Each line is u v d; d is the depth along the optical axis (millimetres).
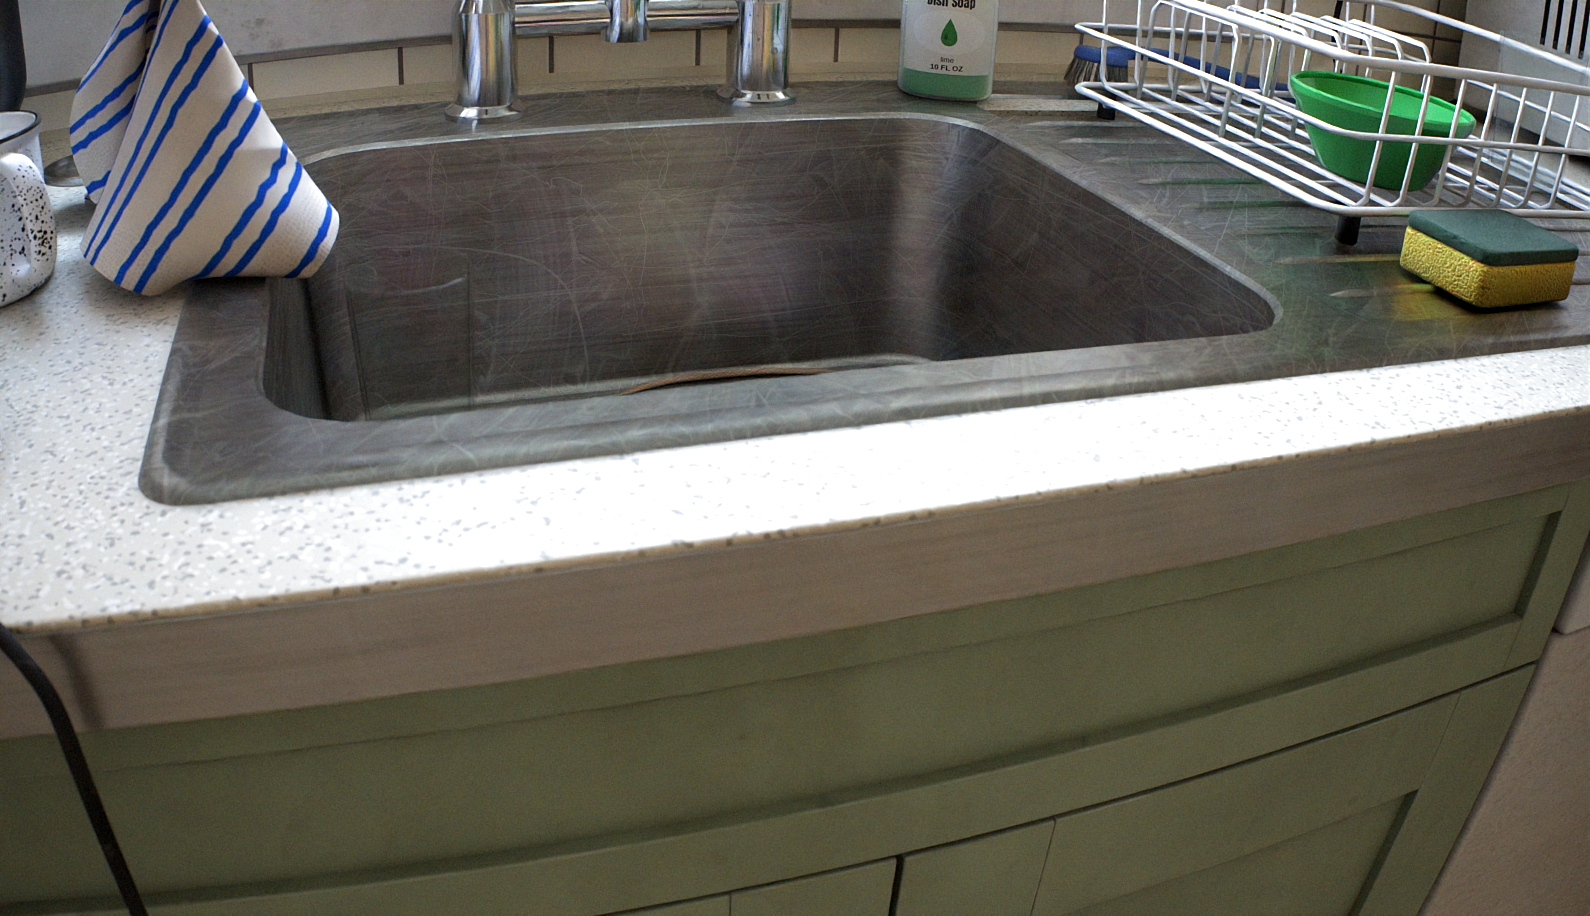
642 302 815
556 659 358
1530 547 566
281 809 402
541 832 442
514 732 416
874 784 481
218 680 327
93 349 458
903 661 455
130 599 315
